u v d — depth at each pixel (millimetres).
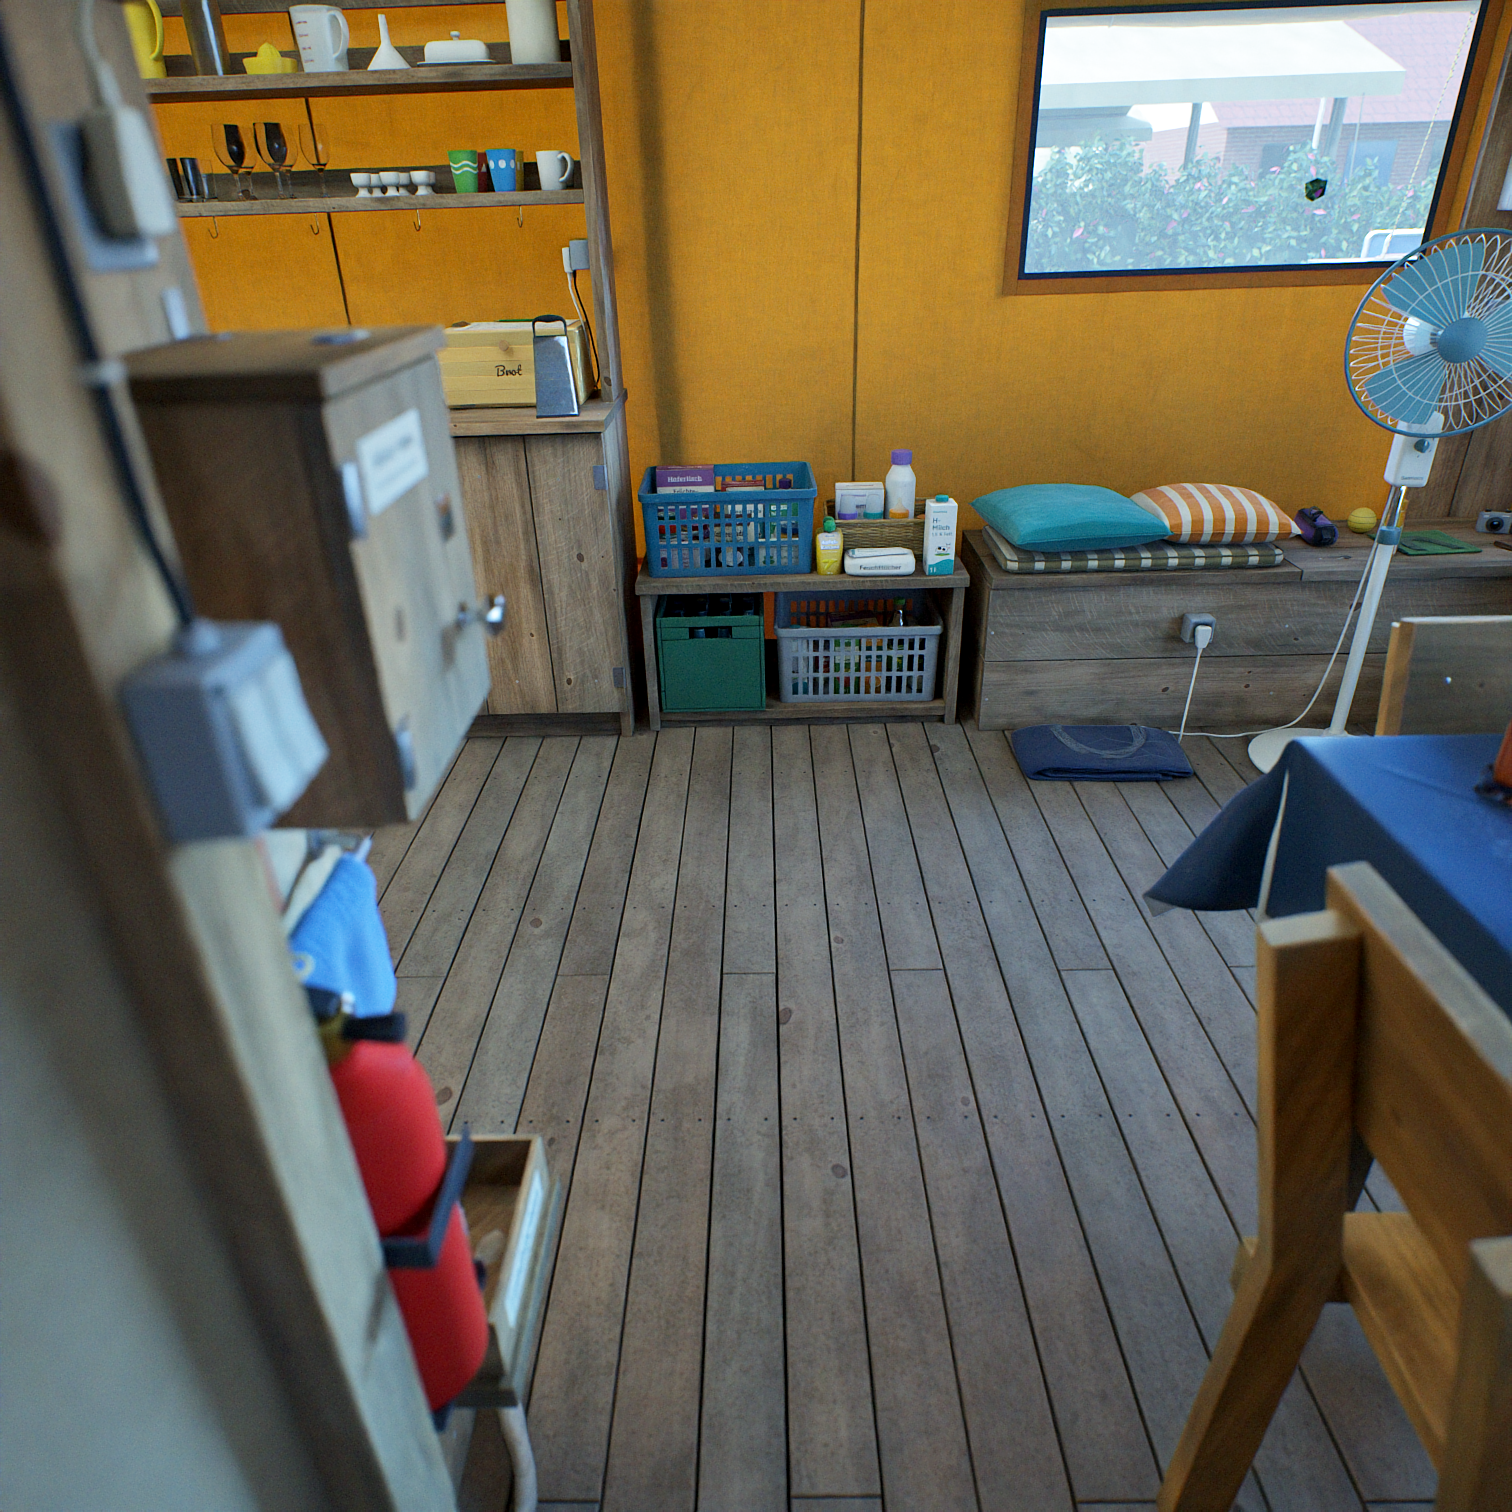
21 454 343
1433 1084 715
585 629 2821
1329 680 2877
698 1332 1403
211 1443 506
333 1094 572
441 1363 734
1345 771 1143
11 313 338
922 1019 1927
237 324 2959
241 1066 474
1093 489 2830
